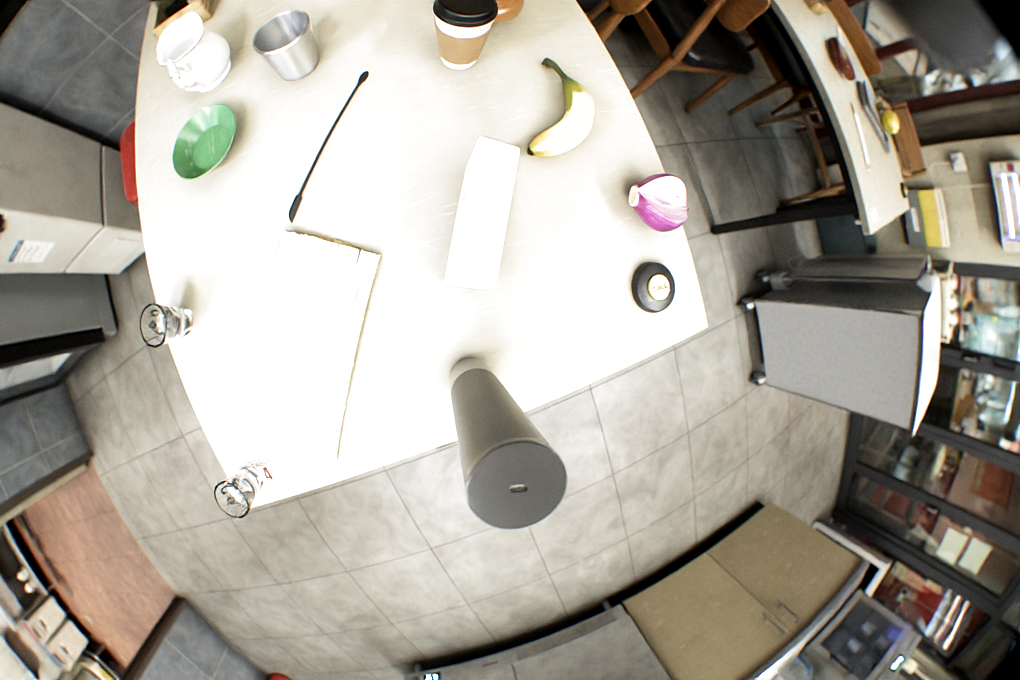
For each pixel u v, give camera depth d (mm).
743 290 1284
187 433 993
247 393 343
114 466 925
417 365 371
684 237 401
